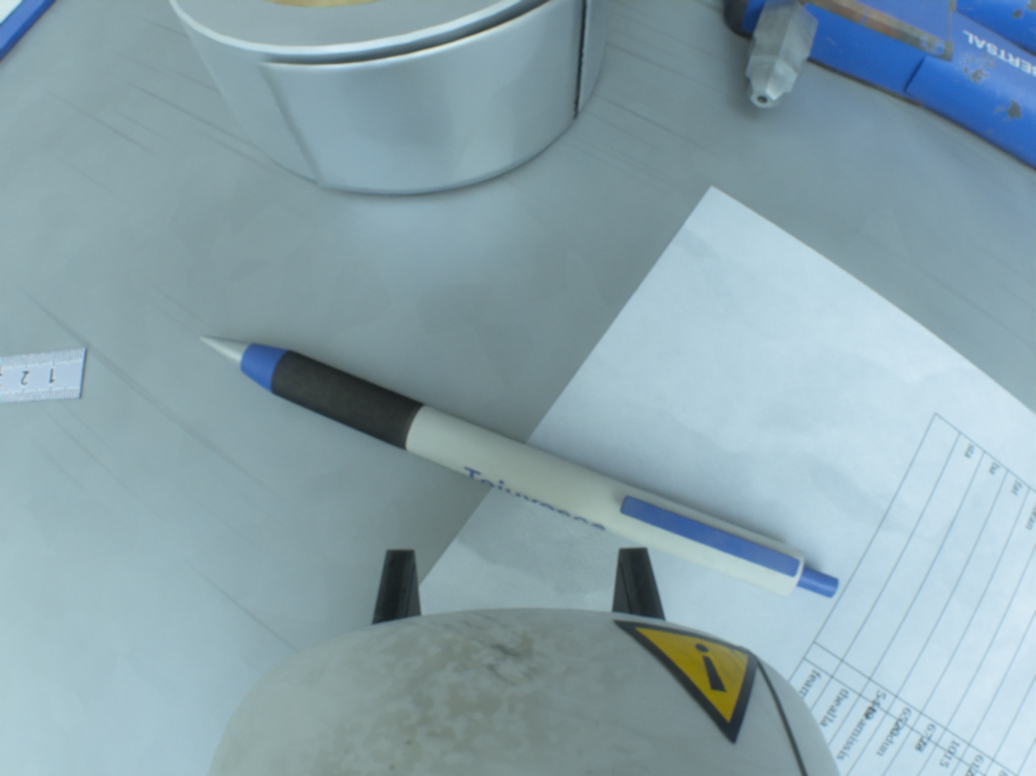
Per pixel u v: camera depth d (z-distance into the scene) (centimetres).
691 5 18.1
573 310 15.5
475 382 15.1
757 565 12.8
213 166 17.0
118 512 14.5
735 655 7.1
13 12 19.3
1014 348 14.9
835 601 13.5
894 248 15.7
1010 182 16.3
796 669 13.1
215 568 14.1
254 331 15.6
